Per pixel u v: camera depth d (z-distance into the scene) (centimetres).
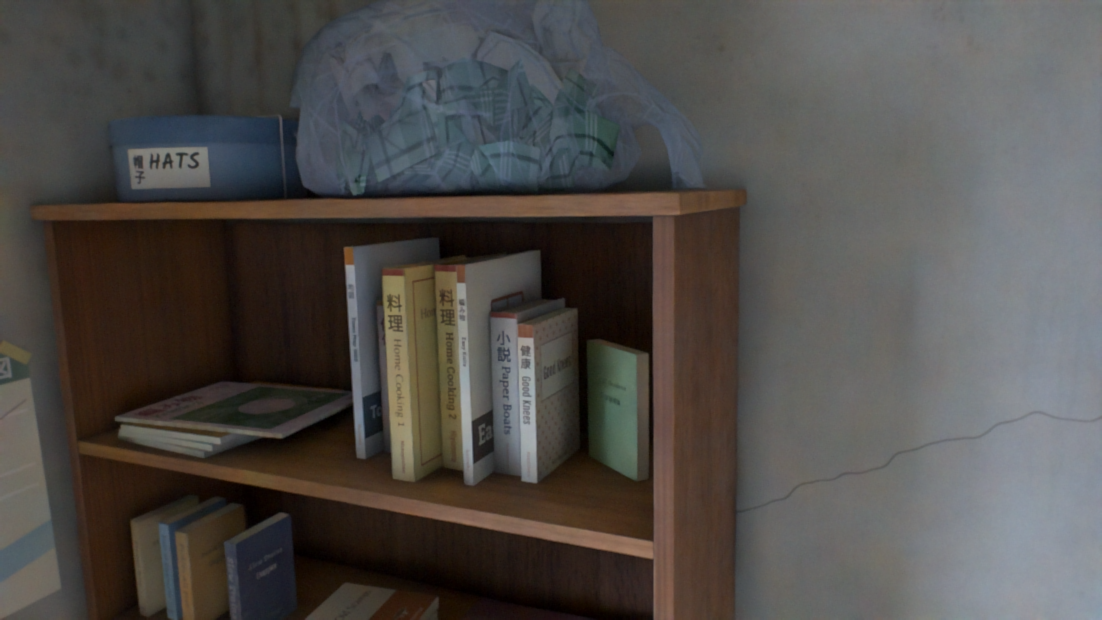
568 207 71.9
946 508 91.2
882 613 95.9
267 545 111.1
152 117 97.6
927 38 85.3
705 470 84.1
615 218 103.4
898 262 89.7
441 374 93.8
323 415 108.1
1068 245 82.5
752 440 99.8
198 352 128.0
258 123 101.9
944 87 85.3
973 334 87.5
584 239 104.2
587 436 106.3
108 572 114.9
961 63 84.3
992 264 85.7
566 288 106.3
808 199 92.9
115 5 117.7
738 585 103.3
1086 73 79.8
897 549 94.1
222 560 115.7
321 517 131.4
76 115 112.9
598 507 82.7
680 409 73.5
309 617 105.7
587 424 107.9
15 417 106.7
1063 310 83.5
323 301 124.7
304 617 114.7
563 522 79.1
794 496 98.5
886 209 89.4
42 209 104.0
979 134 84.5
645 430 89.2
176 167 98.5
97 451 108.1
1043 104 81.7
